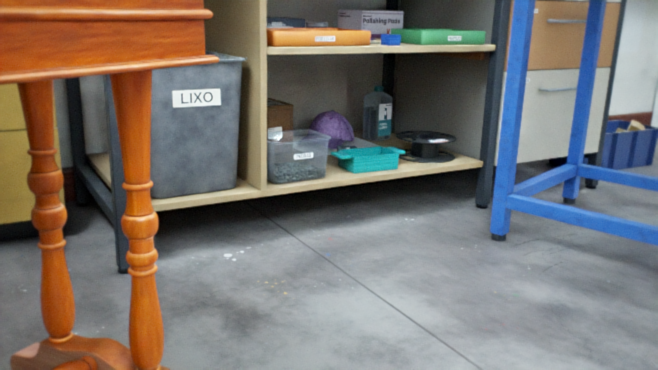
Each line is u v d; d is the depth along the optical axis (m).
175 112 1.511
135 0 0.697
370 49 1.711
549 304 1.421
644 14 3.262
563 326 1.325
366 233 1.825
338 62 2.418
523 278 1.553
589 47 2.012
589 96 2.053
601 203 2.177
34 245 1.670
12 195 1.611
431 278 1.536
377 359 1.179
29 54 0.593
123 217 0.881
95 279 1.479
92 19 0.644
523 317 1.357
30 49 0.593
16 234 1.704
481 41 1.916
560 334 1.292
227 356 1.175
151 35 0.726
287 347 1.211
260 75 1.567
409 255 1.674
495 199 1.768
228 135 1.603
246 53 1.624
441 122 2.255
